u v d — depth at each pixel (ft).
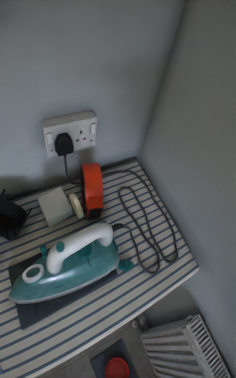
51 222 1.725
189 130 1.690
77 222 1.861
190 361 2.022
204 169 1.639
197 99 1.526
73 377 3.297
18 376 1.153
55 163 1.929
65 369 3.346
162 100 1.912
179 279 1.735
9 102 1.287
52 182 2.104
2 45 1.023
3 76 1.148
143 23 1.346
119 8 1.195
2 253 1.580
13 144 1.537
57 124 1.507
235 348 1.680
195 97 1.539
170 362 2.482
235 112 1.256
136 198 2.111
